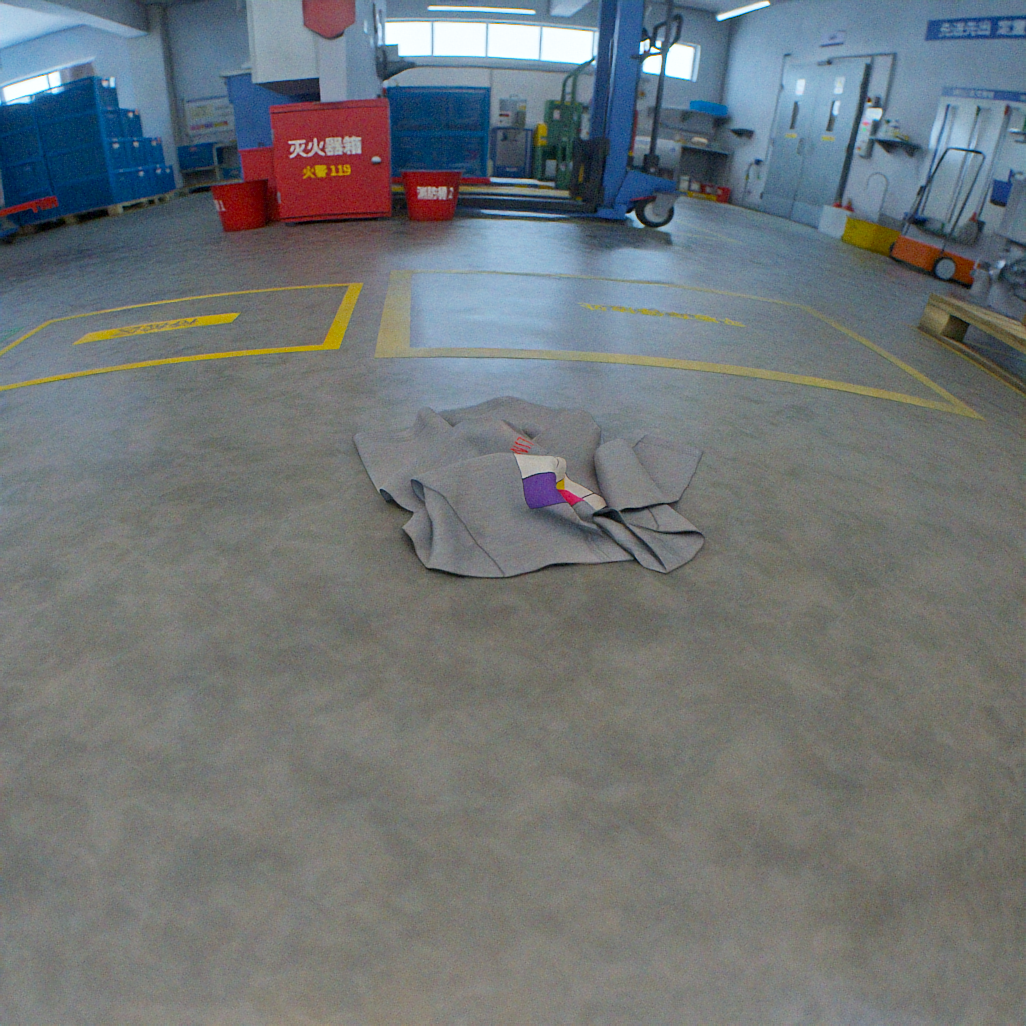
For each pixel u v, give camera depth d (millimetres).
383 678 370
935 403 773
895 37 2167
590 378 698
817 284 1482
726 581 434
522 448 483
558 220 2069
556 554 442
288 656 381
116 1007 234
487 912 274
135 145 3841
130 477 538
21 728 341
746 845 293
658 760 330
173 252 1629
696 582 432
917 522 508
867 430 654
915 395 787
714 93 4984
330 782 322
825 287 1463
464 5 3721
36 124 3124
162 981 245
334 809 311
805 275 1595
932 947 243
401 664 377
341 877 285
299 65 1442
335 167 1715
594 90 1839
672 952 257
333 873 287
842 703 356
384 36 3139
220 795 315
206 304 1009
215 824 303
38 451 594
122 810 306
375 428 590
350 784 321
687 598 420
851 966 243
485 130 2668
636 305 992
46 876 277
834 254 2453
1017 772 313
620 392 670
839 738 337
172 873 283
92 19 3018
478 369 708
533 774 325
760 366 786
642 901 275
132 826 300
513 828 304
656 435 593
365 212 1890
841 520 500
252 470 537
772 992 239
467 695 361
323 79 1501
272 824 304
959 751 327
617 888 280
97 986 240
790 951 252
